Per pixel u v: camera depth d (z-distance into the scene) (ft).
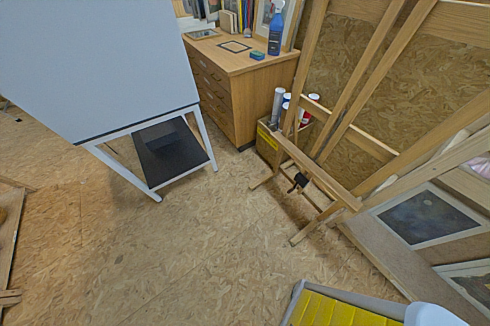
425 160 2.589
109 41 1.711
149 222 3.939
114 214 4.047
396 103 2.671
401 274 2.994
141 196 4.359
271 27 3.092
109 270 3.331
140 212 4.088
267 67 3.459
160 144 4.435
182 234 3.781
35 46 1.464
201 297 3.090
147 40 1.883
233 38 4.164
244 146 5.264
